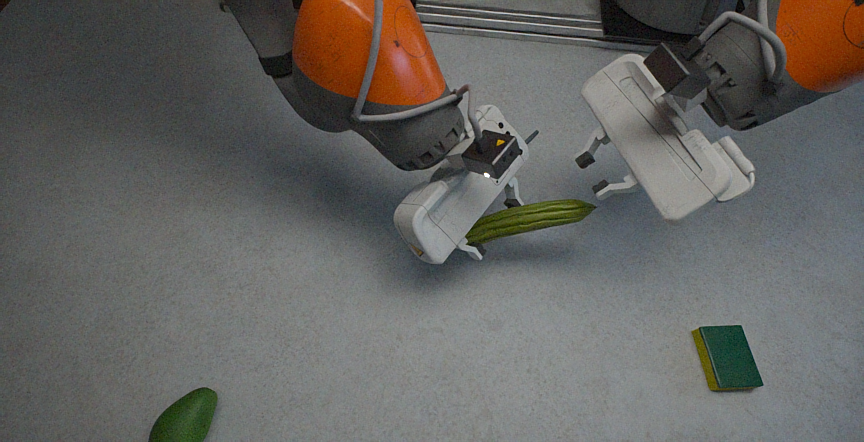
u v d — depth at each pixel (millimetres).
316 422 555
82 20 892
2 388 564
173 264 650
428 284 646
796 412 576
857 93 852
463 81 840
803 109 828
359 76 416
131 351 590
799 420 571
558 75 854
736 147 440
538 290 646
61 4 913
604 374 592
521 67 861
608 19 864
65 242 662
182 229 677
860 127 811
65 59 840
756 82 406
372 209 703
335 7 388
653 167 471
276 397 568
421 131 460
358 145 762
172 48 861
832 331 628
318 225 687
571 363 598
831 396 586
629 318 629
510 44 891
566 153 765
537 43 895
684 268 668
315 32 401
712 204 450
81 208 690
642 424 564
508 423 561
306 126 778
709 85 430
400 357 596
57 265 645
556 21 867
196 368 582
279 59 458
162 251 659
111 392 566
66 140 751
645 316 631
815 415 574
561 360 599
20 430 543
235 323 611
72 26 883
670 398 580
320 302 629
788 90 404
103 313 613
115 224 678
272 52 468
